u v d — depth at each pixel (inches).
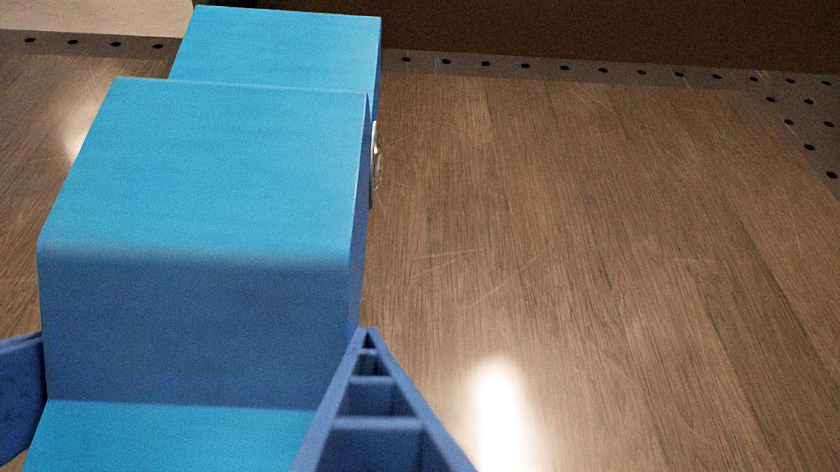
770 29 35.35
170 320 3.48
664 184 22.78
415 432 2.23
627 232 20.67
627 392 16.06
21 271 17.52
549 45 36.15
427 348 16.62
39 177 20.52
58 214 3.48
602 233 20.54
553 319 17.68
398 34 35.57
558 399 15.76
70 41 27.56
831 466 14.92
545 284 18.65
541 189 22.02
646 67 29.67
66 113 23.30
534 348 16.88
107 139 3.84
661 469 14.56
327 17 5.73
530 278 18.79
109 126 3.91
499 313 17.69
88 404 3.56
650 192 22.36
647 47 36.26
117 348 3.51
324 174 3.80
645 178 22.96
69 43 27.54
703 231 20.99
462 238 19.86
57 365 3.52
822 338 17.89
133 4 92.57
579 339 17.22
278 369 3.57
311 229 3.54
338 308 3.50
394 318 17.28
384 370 3.19
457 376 16.04
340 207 3.65
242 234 3.49
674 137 25.17
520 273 18.91
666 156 24.13
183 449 3.46
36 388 3.54
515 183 22.16
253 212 3.59
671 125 25.83
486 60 28.97
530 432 15.02
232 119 4.02
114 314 3.46
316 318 3.51
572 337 17.25
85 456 3.40
